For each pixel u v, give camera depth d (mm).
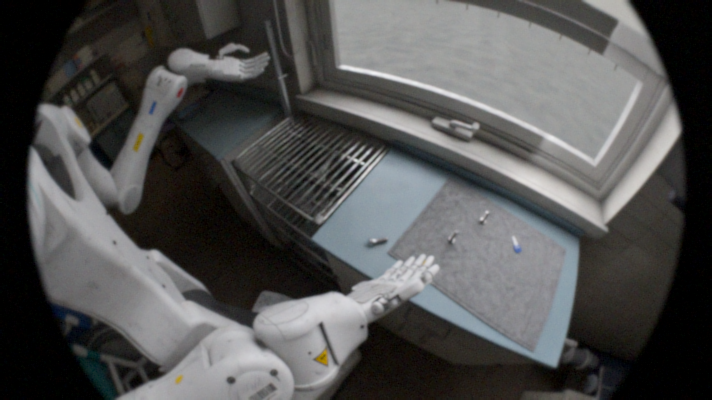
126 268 163
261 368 151
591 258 522
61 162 108
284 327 191
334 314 235
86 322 544
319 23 747
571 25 296
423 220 602
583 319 688
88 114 1563
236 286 1363
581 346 800
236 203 1340
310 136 1114
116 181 355
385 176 712
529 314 400
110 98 1567
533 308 407
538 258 488
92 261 113
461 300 455
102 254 126
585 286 596
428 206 630
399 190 674
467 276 491
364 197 665
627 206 347
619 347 551
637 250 356
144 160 416
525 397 707
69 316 418
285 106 952
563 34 327
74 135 172
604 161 426
